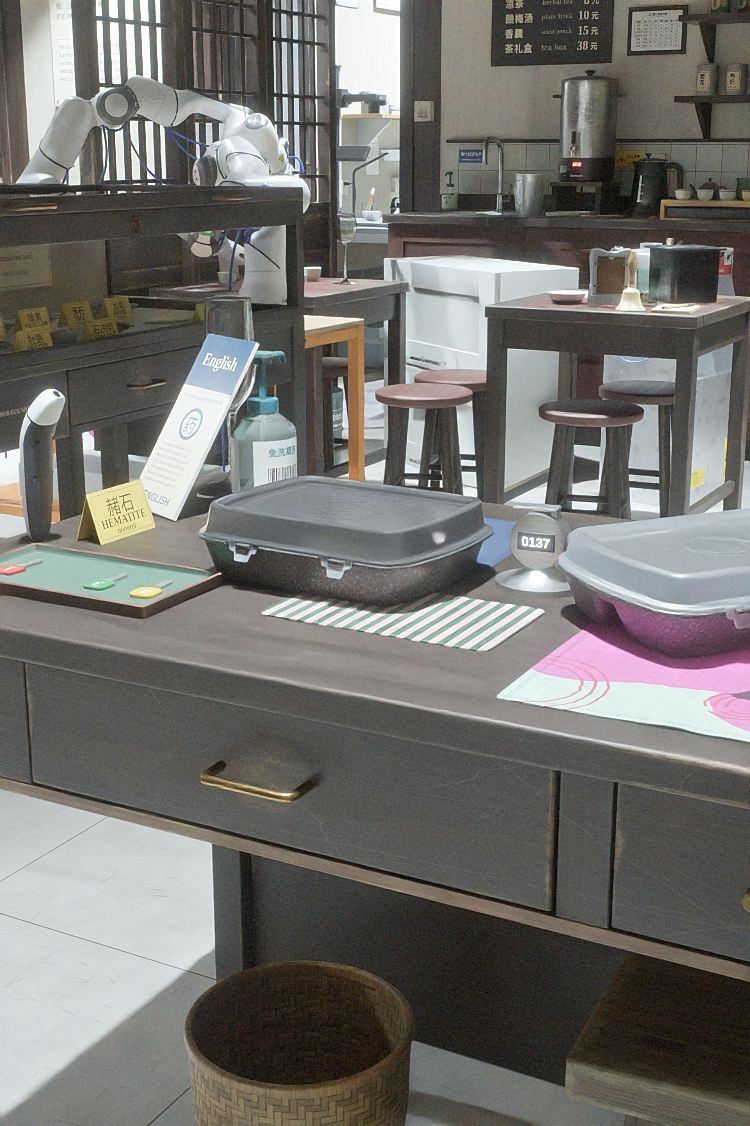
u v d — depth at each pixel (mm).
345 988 1705
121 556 1389
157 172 4934
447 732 1041
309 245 5819
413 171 6705
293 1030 1727
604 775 990
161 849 2564
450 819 1080
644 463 5026
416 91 6608
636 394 4492
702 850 990
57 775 1260
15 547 1467
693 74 6024
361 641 1186
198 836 1203
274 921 1900
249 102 5374
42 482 1464
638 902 1022
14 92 7660
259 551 1311
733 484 4585
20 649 1219
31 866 2504
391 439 4520
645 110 6150
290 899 1878
